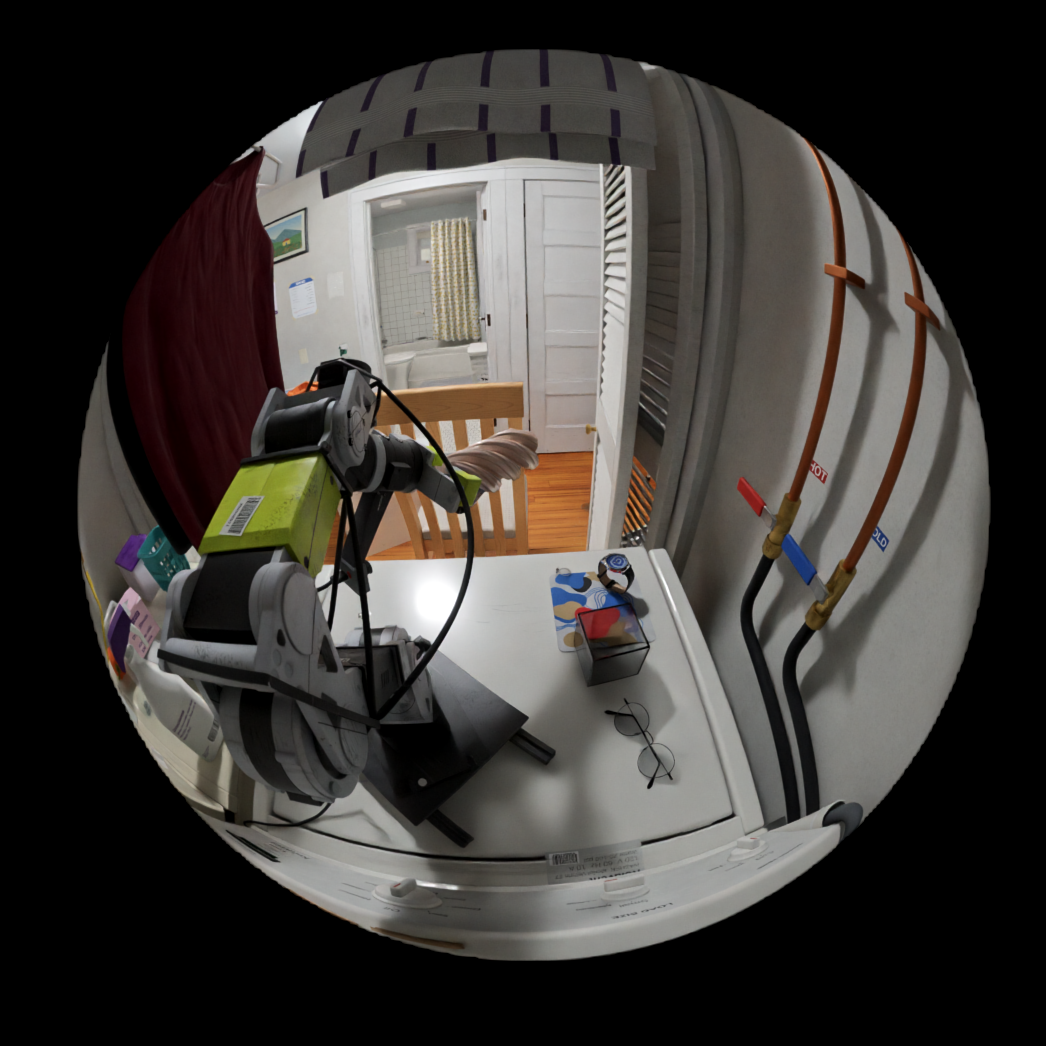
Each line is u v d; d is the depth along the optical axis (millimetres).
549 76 169
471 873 266
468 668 514
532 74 169
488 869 273
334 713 140
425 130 198
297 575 141
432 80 148
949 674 113
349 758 141
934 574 187
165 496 269
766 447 505
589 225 1965
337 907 101
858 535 287
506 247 2013
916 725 142
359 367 316
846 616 328
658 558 692
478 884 253
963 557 139
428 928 114
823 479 379
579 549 2068
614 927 121
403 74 130
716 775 353
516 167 1665
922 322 140
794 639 386
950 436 157
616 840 301
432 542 1466
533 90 189
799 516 434
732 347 549
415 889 198
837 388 330
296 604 135
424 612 598
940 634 159
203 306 279
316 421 220
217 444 358
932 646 168
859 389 292
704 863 228
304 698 120
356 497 1826
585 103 195
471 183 1743
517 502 1332
